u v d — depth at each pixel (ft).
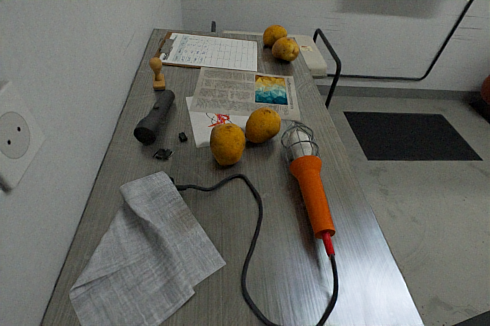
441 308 4.099
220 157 1.768
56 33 1.284
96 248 1.342
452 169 6.228
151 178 1.611
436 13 6.431
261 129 1.895
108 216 1.513
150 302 1.240
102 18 1.804
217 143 1.737
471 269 4.583
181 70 2.632
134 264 1.345
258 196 1.681
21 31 1.053
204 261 1.392
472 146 6.890
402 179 5.851
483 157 6.636
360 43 6.791
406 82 7.761
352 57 7.045
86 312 1.188
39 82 1.161
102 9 1.804
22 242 1.059
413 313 1.327
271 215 1.624
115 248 1.377
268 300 1.300
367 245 1.553
